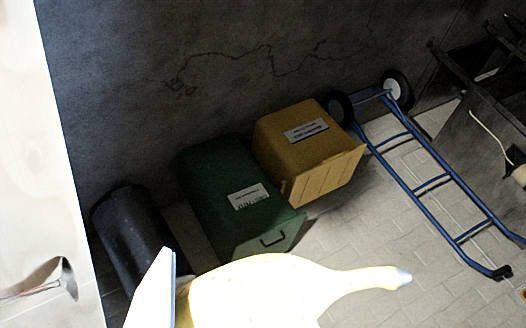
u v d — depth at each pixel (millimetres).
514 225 2649
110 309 2177
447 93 3136
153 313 141
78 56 1528
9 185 469
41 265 605
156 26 1606
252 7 1779
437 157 2520
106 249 2127
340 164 2328
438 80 2897
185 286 168
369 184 2812
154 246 2041
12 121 413
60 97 1613
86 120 1756
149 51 1671
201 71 1892
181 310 159
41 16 1360
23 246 555
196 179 2147
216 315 154
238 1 1719
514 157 2433
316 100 2544
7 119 409
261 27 1887
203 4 1643
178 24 1650
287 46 2066
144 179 2237
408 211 2745
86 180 2015
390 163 2931
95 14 1448
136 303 161
